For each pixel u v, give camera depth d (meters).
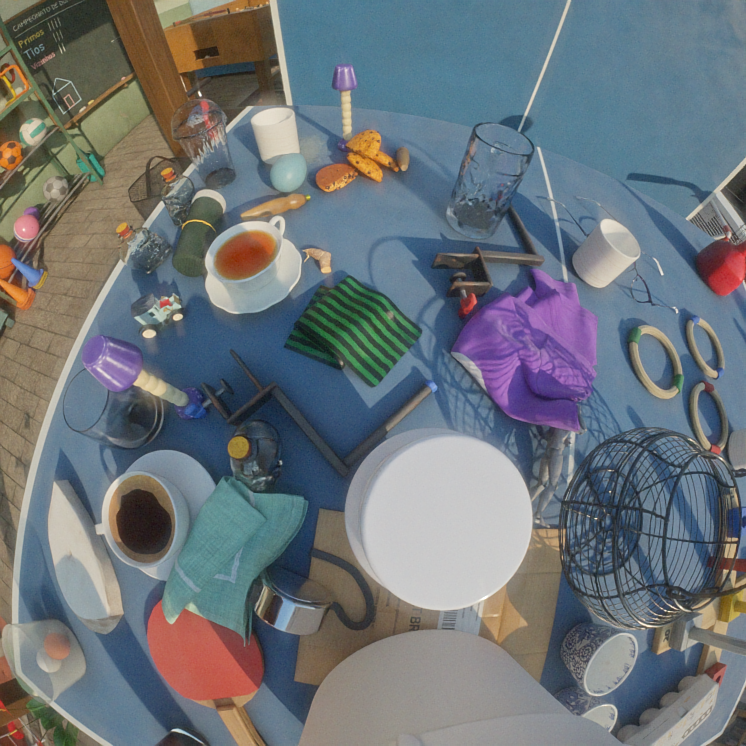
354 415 0.340
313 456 0.325
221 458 0.322
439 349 0.367
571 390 0.335
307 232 0.428
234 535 0.273
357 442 0.330
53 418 0.329
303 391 0.348
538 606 0.265
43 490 0.294
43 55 0.724
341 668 0.223
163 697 0.219
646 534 0.281
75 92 1.197
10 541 0.855
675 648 0.202
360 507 0.101
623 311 0.397
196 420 0.335
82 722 0.174
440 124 0.552
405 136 0.527
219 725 0.212
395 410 0.342
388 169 0.483
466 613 0.267
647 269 0.433
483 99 0.628
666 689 0.195
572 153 0.683
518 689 0.144
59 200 1.379
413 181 0.473
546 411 0.300
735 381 0.362
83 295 1.297
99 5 0.789
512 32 0.420
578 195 0.489
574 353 0.354
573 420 0.278
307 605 0.217
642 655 0.228
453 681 0.159
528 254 0.401
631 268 0.430
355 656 0.232
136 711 0.204
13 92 0.658
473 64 0.538
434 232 0.431
